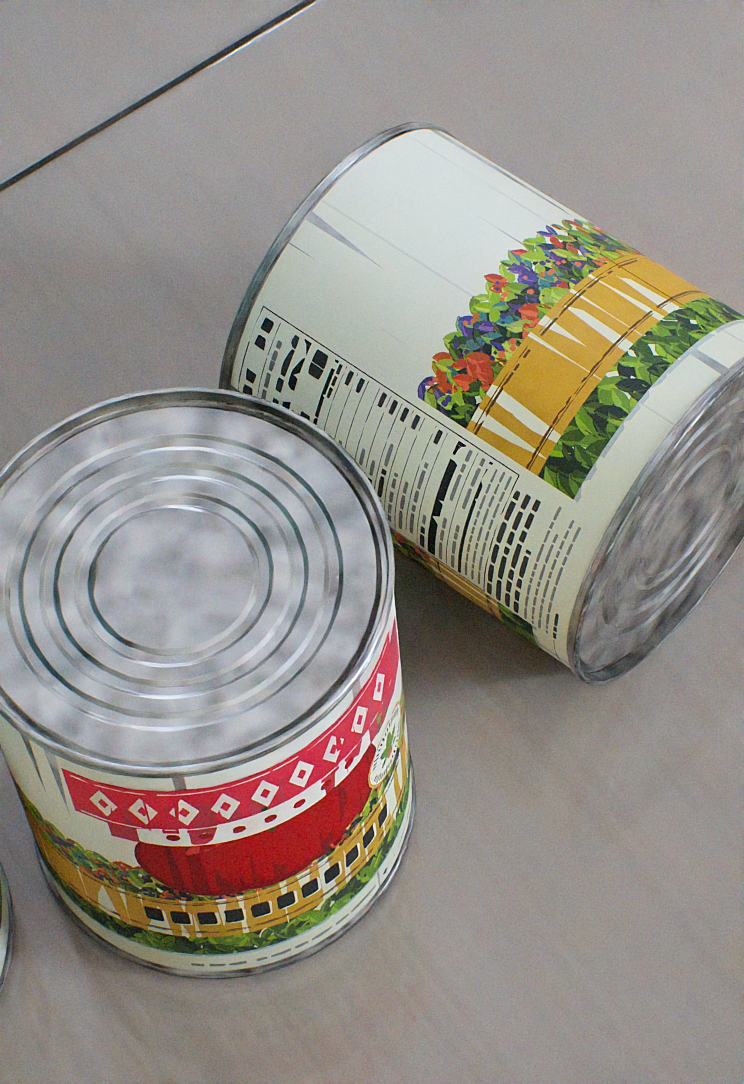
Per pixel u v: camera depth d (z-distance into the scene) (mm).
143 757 635
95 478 673
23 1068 724
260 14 898
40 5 904
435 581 790
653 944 733
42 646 651
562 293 714
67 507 669
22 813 760
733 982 726
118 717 641
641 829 749
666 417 694
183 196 862
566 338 706
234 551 661
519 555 710
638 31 886
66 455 677
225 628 651
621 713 767
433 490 719
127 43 895
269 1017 728
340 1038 724
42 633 652
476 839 750
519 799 755
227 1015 729
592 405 698
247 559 660
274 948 723
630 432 694
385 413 720
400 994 729
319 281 727
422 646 780
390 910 741
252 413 682
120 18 900
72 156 872
